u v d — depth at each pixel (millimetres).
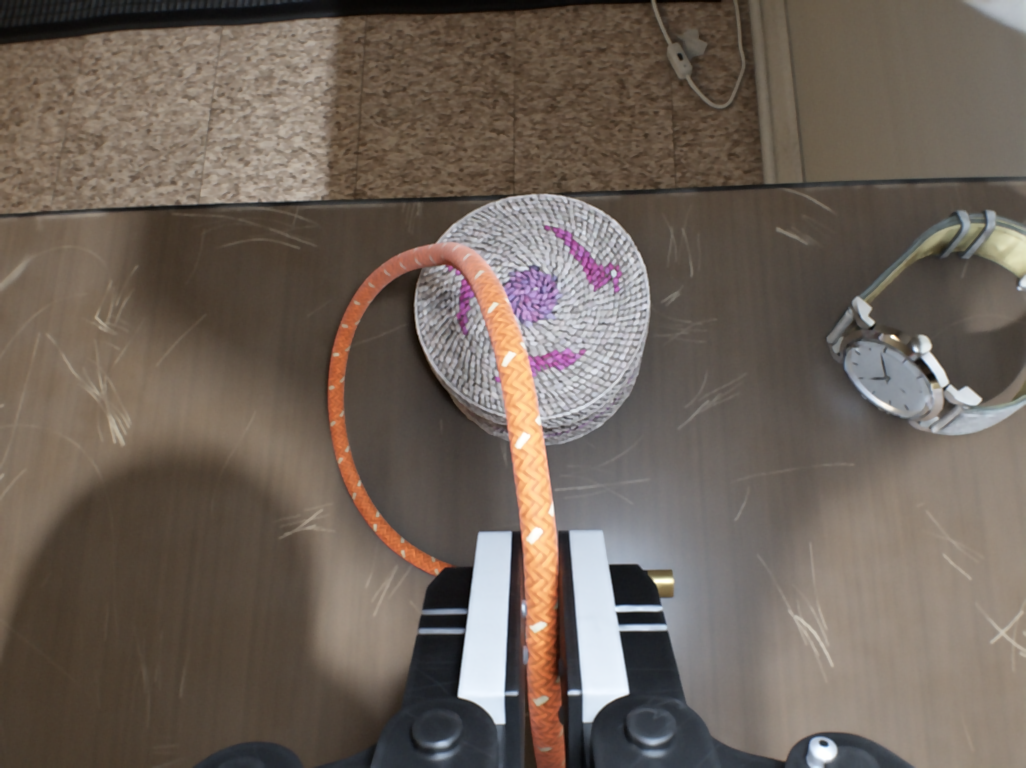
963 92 585
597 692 88
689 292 295
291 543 279
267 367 297
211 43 1244
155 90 1227
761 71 1153
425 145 1171
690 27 1198
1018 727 247
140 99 1224
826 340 286
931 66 638
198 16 1253
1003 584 260
